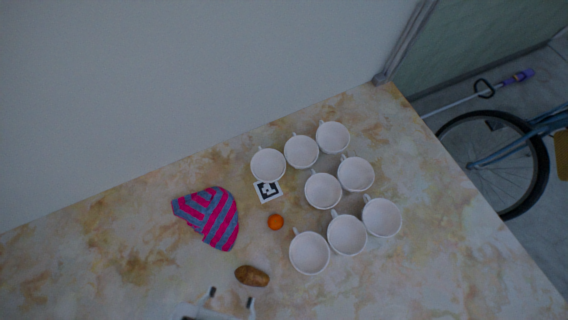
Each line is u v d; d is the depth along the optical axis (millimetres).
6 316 715
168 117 674
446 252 771
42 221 815
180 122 714
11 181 623
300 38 635
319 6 574
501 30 1554
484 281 740
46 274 756
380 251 773
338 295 729
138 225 808
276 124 945
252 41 576
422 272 750
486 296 725
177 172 875
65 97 492
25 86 440
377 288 735
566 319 703
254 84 713
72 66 446
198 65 567
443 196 837
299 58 701
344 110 966
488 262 759
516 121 1235
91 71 469
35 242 791
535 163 1168
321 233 795
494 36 1580
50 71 437
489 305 717
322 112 963
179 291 736
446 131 1601
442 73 1762
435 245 779
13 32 367
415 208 822
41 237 796
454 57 1617
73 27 395
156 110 632
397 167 876
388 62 935
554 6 1555
